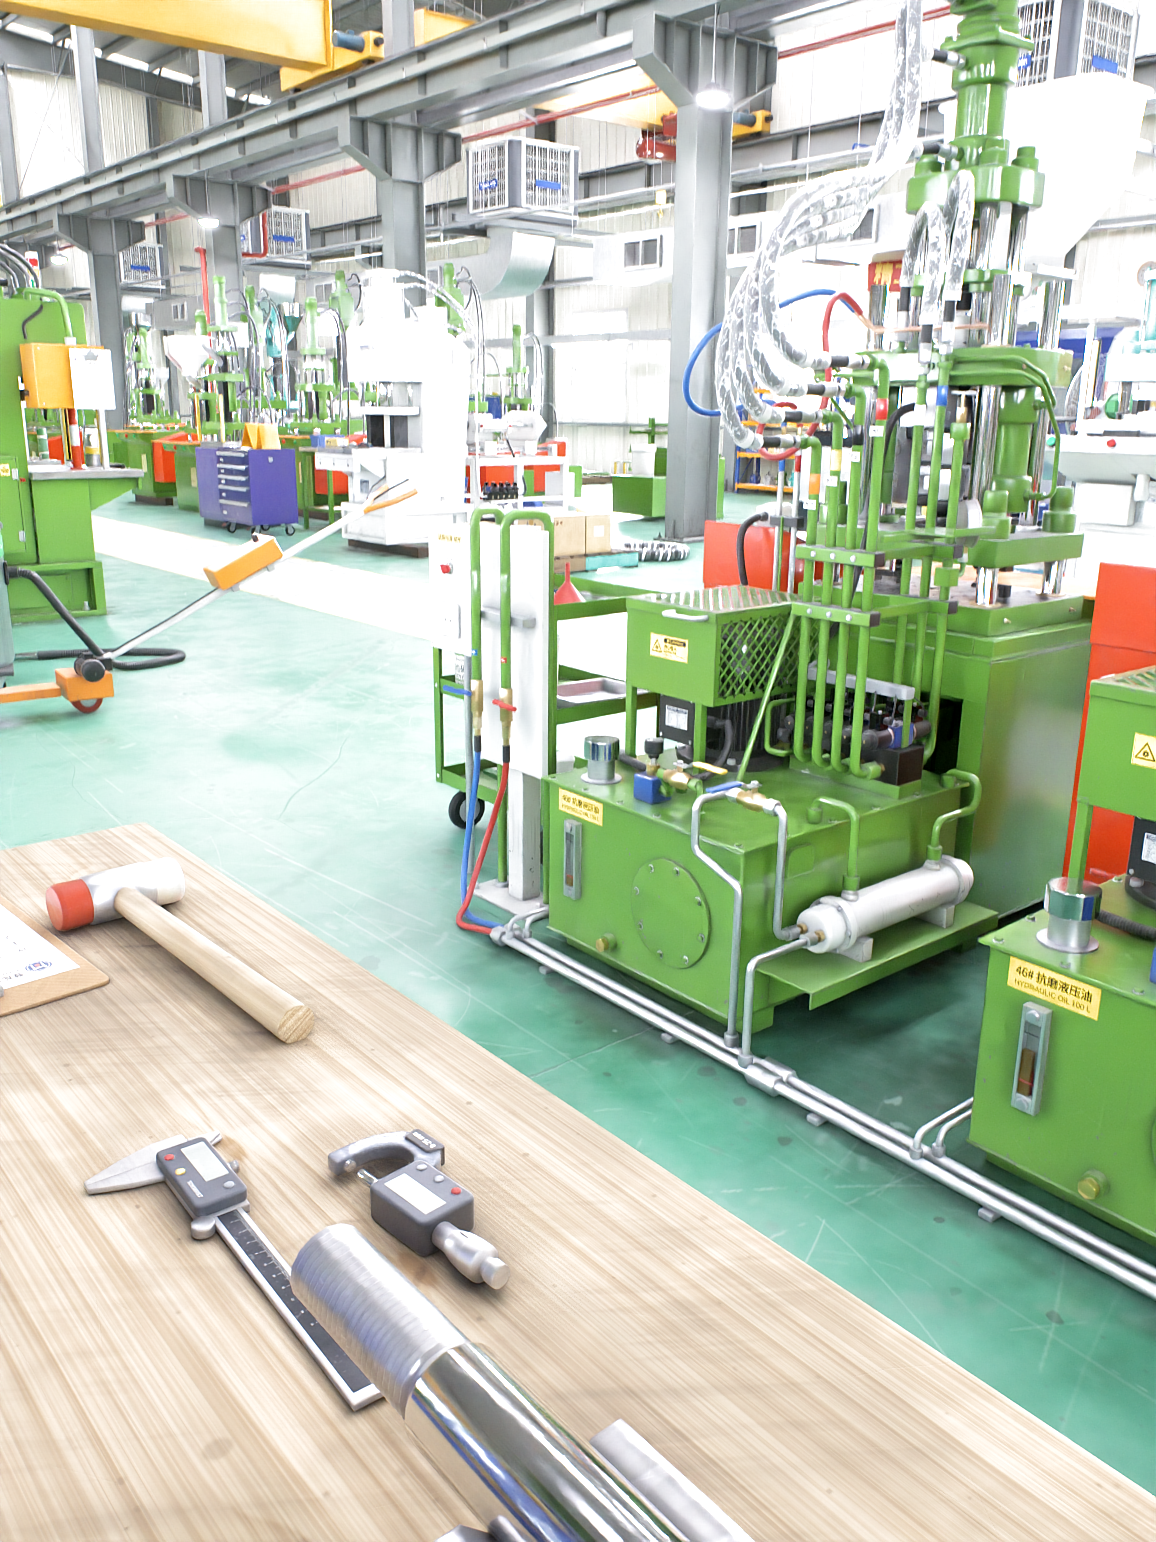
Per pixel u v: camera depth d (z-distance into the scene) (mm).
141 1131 704
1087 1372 1641
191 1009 847
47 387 6818
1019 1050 1933
